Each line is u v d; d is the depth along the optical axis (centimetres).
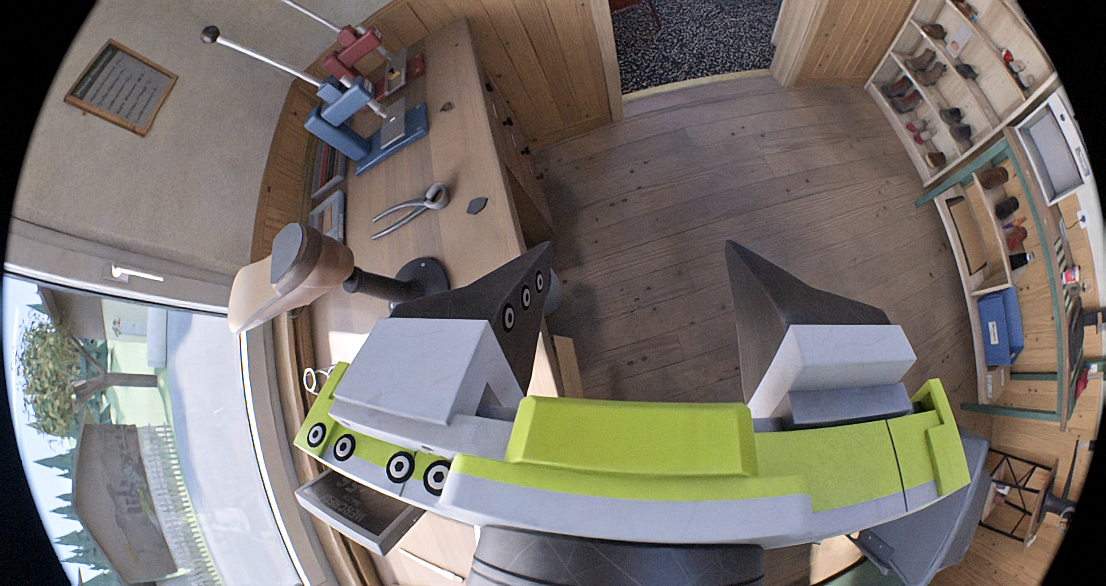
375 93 69.7
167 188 28.1
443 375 6.6
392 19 63.5
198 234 37.9
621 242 140.2
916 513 40.9
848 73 103.1
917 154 90.2
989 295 56.9
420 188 60.8
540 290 11.5
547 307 126.1
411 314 8.8
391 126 59.8
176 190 30.8
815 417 5.1
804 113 121.8
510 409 7.5
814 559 94.8
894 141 102.7
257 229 55.2
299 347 61.0
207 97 34.1
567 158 151.7
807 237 118.2
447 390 6.3
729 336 124.1
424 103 63.6
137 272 21.5
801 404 5.4
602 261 141.4
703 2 143.8
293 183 69.3
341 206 66.2
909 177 99.2
